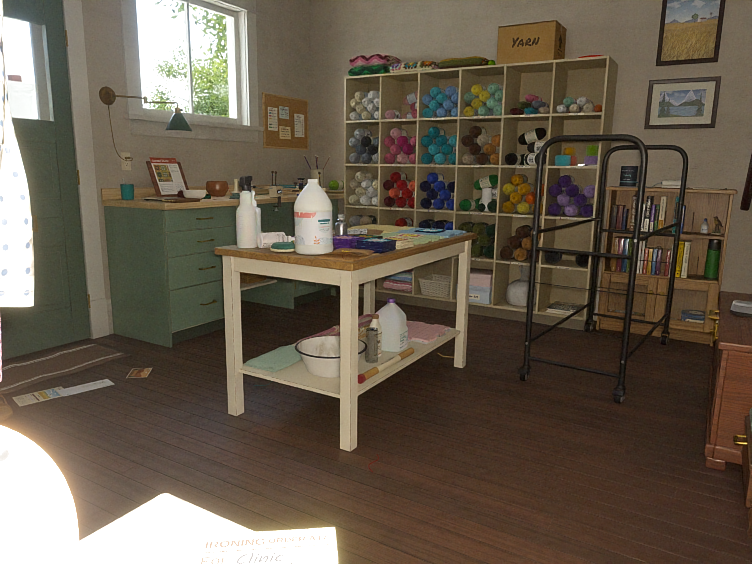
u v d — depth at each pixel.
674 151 3.874
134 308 3.633
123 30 3.610
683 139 3.836
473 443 2.344
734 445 2.122
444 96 4.285
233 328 2.484
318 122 5.313
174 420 2.514
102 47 3.523
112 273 3.691
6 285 0.520
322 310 4.486
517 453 2.267
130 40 3.658
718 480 2.090
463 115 4.273
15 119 3.124
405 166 4.894
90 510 1.853
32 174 3.238
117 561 0.354
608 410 2.688
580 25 4.046
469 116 4.228
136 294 3.599
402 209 4.581
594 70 4.019
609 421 2.570
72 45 3.344
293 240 2.662
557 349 3.595
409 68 4.361
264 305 4.618
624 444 2.356
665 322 3.707
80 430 2.408
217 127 4.365
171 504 0.414
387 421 2.537
